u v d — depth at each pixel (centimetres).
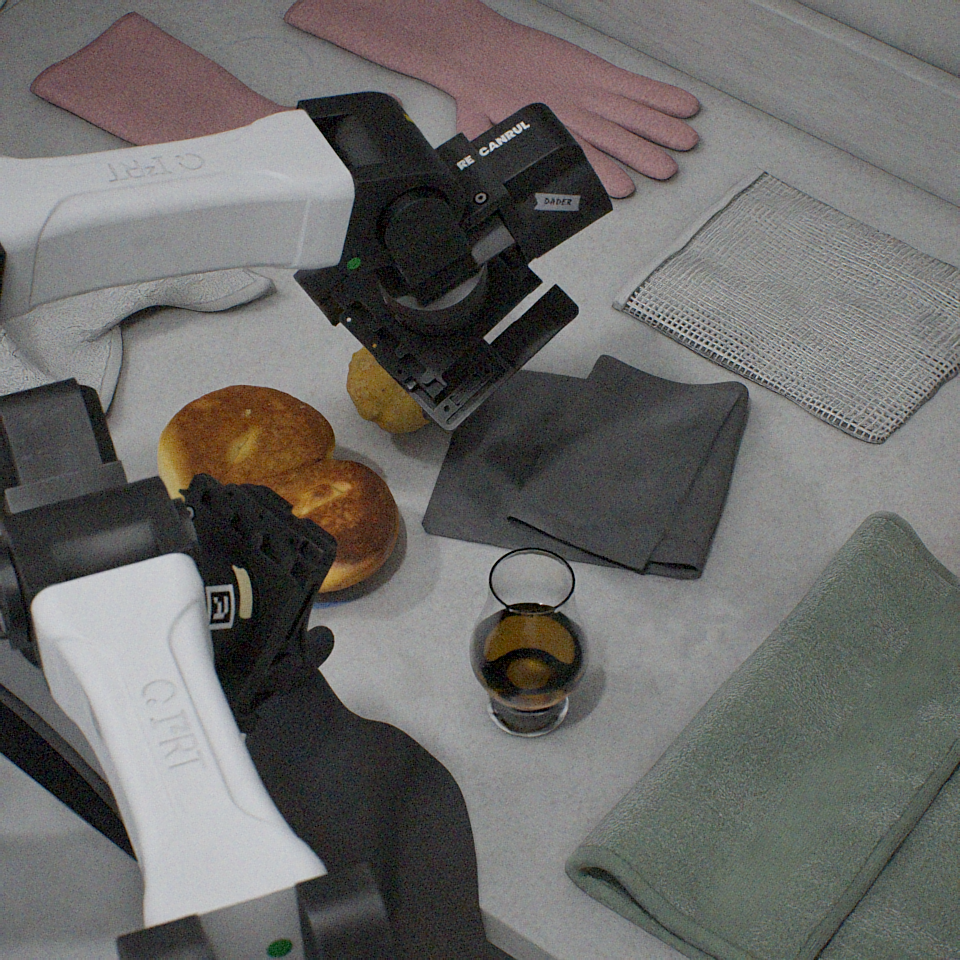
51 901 149.4
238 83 191.2
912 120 182.6
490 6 198.5
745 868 148.7
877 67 181.7
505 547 165.7
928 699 156.5
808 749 153.8
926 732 154.6
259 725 139.0
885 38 182.2
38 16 197.6
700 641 161.1
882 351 175.3
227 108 189.3
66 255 127.0
